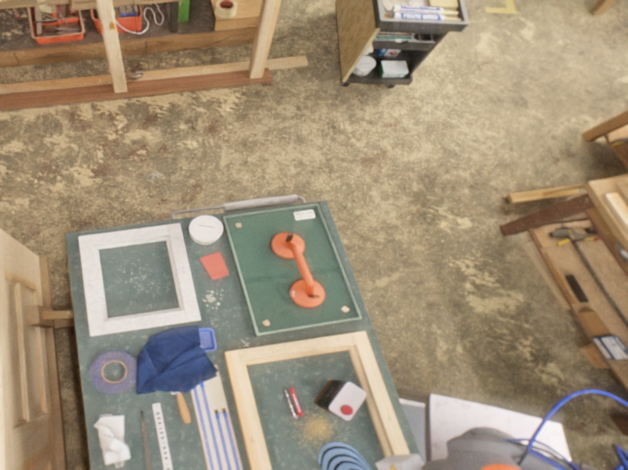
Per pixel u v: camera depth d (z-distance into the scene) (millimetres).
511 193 3006
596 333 2526
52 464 2277
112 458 1673
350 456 1419
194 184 3079
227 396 1816
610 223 2247
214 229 1987
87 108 3298
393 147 3225
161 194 3046
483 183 3128
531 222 2747
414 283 2847
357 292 1989
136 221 2967
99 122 3257
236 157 3168
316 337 1911
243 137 3232
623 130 3171
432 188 3105
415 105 3368
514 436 1913
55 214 2976
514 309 2797
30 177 3076
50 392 2457
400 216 3020
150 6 3392
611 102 3413
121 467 1715
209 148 3191
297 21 3664
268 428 1775
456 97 3403
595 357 2650
